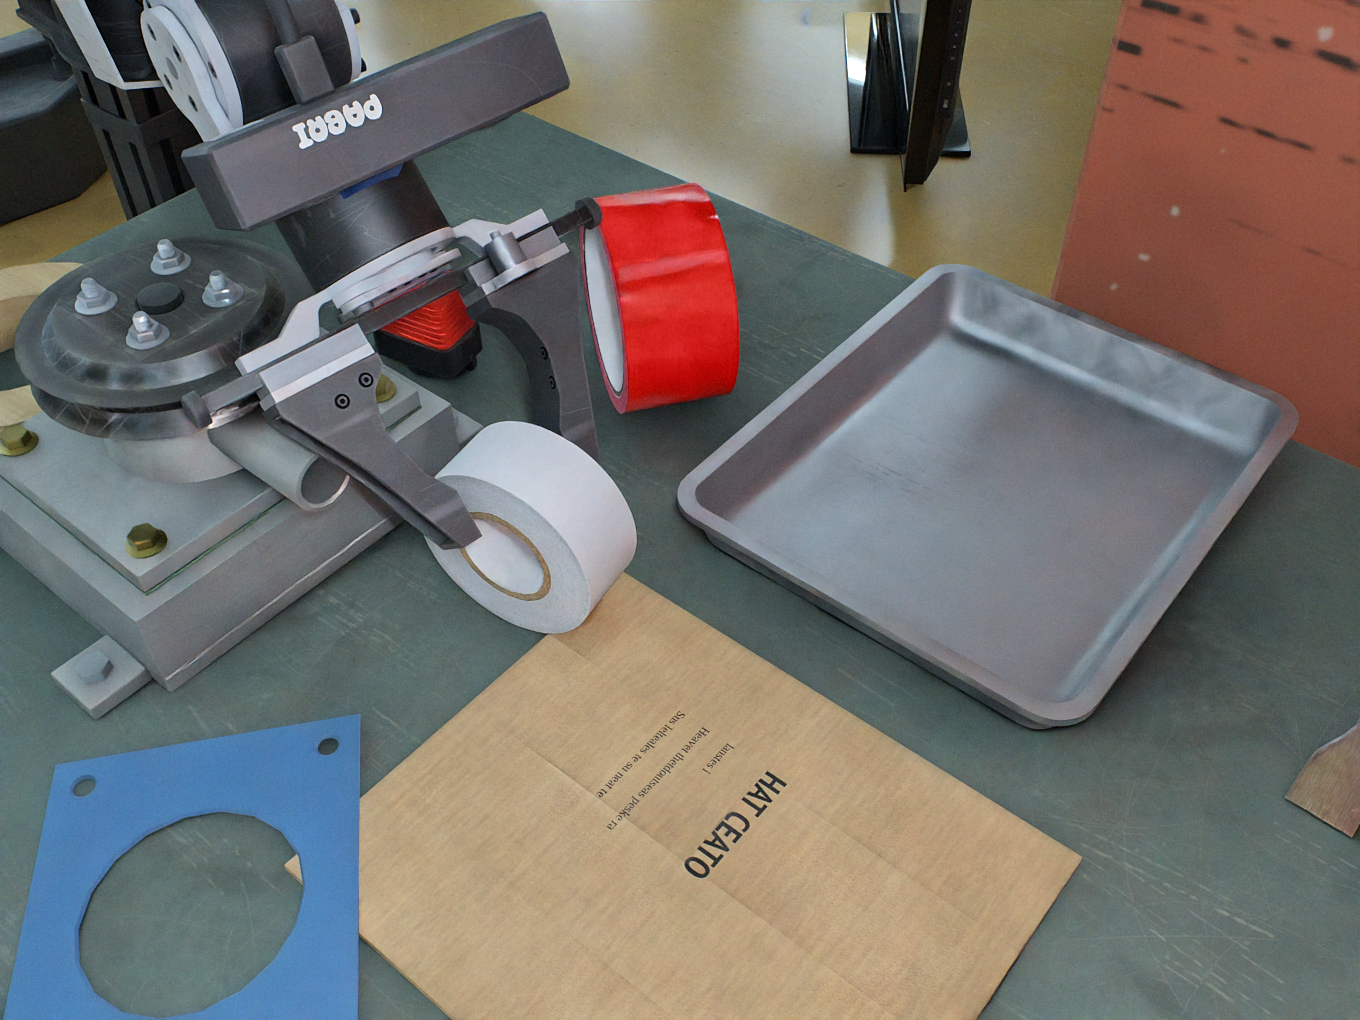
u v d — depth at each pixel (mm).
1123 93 720
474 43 410
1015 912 433
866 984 416
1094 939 431
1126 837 458
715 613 533
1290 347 741
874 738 483
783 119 2449
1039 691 501
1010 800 469
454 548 482
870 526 565
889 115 2434
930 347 655
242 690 506
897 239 2158
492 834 455
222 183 374
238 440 493
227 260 513
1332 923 434
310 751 478
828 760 476
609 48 2664
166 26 430
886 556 552
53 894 442
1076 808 466
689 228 560
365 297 450
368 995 418
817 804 463
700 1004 411
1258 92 672
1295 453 600
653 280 552
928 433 608
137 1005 416
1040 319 637
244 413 481
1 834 461
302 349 458
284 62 389
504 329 509
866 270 707
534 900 437
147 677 506
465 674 511
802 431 595
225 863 452
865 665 513
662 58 2631
